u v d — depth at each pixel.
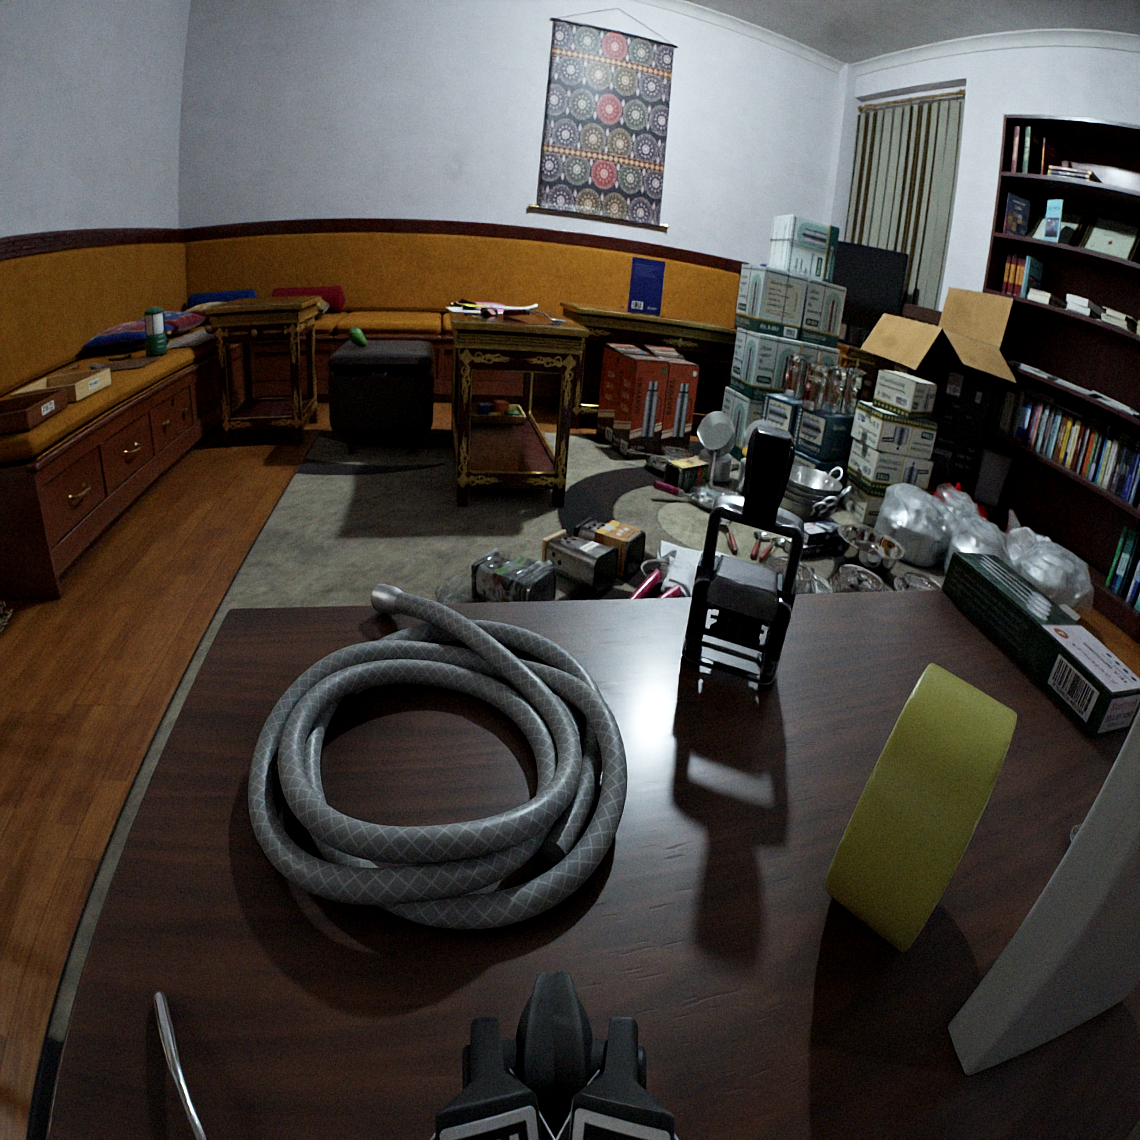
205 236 3.371
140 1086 0.149
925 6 2.448
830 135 4.115
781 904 0.264
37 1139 0.370
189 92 2.966
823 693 0.416
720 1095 0.187
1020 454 2.853
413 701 0.364
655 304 3.205
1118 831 0.134
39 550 1.302
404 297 3.912
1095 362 2.260
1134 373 2.019
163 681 1.179
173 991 0.186
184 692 1.151
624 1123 0.082
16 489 1.213
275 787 0.289
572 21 3.408
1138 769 0.130
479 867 0.241
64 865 0.739
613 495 2.459
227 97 3.075
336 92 3.286
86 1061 0.147
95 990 0.172
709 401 4.025
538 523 2.126
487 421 2.776
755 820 0.309
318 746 0.305
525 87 3.574
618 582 1.809
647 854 0.286
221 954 0.206
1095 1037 0.179
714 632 0.429
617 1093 0.086
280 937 0.220
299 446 2.686
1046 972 0.154
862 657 0.463
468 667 0.387
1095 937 0.144
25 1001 0.525
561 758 0.305
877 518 2.573
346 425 2.470
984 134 2.730
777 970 0.233
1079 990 0.163
